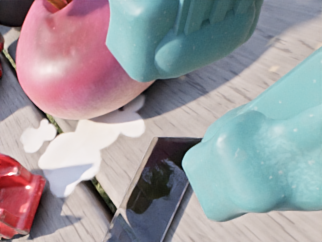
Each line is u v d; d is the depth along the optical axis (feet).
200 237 0.339
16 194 0.501
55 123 4.949
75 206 0.467
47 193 0.517
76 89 0.408
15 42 0.884
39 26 0.414
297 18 0.387
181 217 0.362
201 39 0.173
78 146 0.519
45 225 0.487
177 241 0.353
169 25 0.165
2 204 0.511
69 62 0.390
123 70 0.388
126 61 0.187
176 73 0.189
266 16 0.415
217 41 0.177
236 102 0.386
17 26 0.837
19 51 0.463
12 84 0.774
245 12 0.173
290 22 0.390
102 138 0.493
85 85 0.401
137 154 0.442
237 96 0.388
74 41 0.384
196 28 0.168
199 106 0.416
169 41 0.172
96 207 0.449
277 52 0.382
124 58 0.187
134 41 0.174
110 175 0.455
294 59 0.365
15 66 6.846
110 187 0.447
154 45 0.174
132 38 0.173
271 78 0.372
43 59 0.412
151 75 0.190
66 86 0.409
